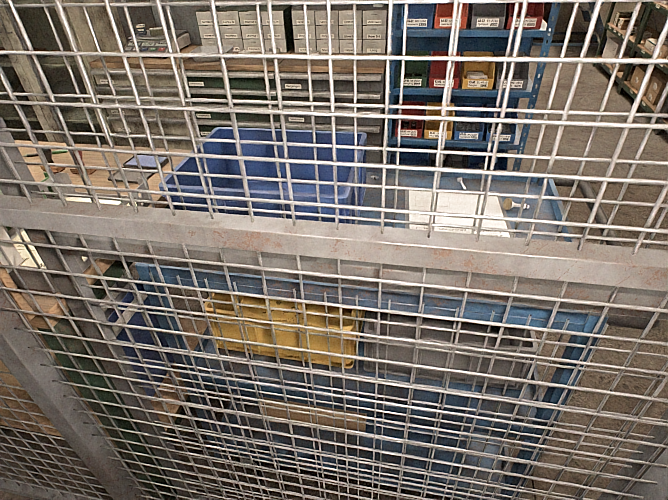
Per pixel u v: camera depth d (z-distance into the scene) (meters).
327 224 0.491
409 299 0.766
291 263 0.623
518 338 0.640
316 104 0.483
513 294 0.485
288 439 1.314
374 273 0.603
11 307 0.737
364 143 0.975
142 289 1.435
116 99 0.534
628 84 3.956
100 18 2.609
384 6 2.361
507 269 0.450
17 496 1.404
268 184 1.129
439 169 0.410
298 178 1.113
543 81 4.481
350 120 2.416
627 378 1.665
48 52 0.416
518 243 0.451
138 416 1.022
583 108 3.855
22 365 0.775
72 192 1.126
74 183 1.186
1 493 1.414
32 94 0.549
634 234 2.379
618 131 3.444
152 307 0.632
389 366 1.055
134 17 2.756
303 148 1.059
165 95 2.548
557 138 0.374
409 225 0.962
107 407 1.043
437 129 2.509
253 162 1.109
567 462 0.667
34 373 0.796
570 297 0.561
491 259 0.447
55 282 0.763
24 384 0.821
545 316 0.728
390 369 1.061
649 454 0.729
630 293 0.541
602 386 1.642
